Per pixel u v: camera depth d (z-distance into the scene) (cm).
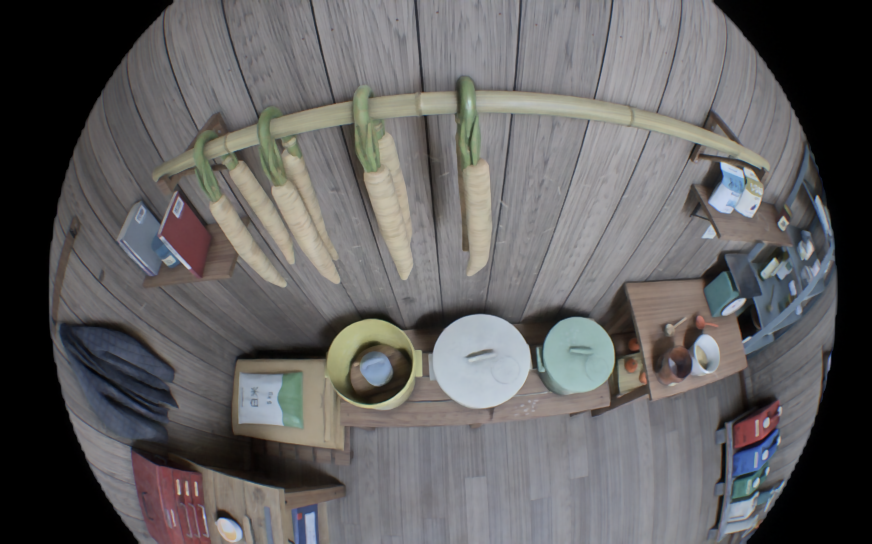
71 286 42.3
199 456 112.3
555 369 122.5
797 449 54.2
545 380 137.0
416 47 49.5
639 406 172.8
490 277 125.4
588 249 110.5
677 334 116.7
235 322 154.9
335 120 39.1
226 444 139.5
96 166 45.0
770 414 103.7
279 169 42.4
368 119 38.1
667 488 141.9
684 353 102.5
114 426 54.0
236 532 71.0
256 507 82.7
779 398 110.6
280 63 47.5
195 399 122.1
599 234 102.7
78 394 36.8
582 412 160.0
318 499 121.3
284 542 77.4
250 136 38.7
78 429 25.7
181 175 43.7
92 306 57.5
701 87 46.6
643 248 109.8
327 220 92.6
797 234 77.3
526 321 164.3
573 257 114.8
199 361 131.4
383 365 128.2
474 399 114.3
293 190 46.0
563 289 136.1
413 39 47.8
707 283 127.7
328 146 69.4
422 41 48.3
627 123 39.1
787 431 85.1
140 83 33.1
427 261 114.3
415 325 162.3
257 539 75.7
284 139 44.7
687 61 41.6
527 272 123.0
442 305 144.4
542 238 104.7
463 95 36.3
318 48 46.6
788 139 41.4
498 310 151.2
